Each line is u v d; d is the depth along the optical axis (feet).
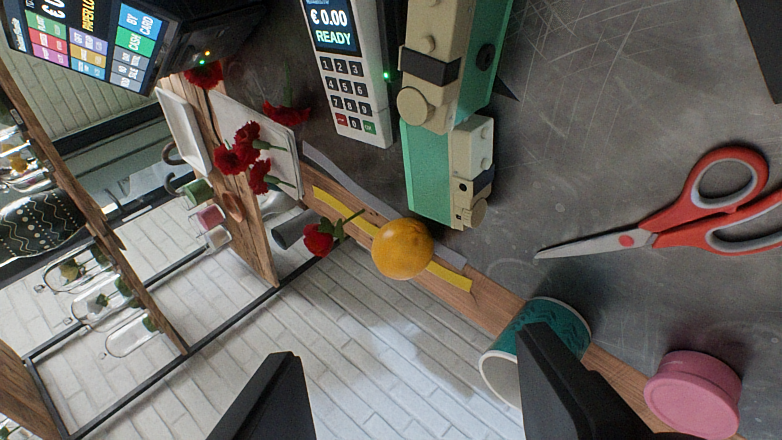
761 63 0.454
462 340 4.487
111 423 3.760
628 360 1.309
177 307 4.713
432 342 4.462
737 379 1.060
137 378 4.095
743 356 1.032
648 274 1.104
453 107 1.016
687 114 0.848
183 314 4.648
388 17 1.165
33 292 4.810
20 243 2.785
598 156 1.030
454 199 1.269
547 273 1.357
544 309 1.348
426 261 1.576
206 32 1.495
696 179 0.869
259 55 1.854
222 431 0.223
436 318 4.694
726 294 0.984
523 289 1.476
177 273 5.071
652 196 0.988
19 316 4.572
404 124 1.245
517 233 1.356
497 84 1.120
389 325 4.609
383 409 3.932
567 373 0.229
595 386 0.212
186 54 1.570
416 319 4.668
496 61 1.068
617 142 0.979
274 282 4.724
